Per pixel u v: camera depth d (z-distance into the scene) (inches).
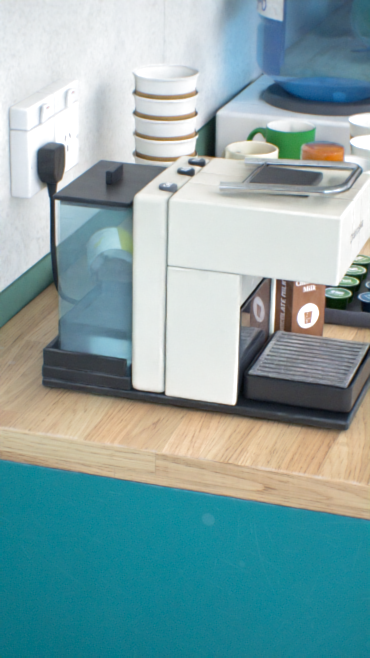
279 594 65.33
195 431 66.48
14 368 72.27
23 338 75.63
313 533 63.83
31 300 80.63
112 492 66.03
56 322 77.63
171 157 84.41
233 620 66.46
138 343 67.89
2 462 67.16
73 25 81.28
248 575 65.45
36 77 77.42
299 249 64.14
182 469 64.62
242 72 114.80
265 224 64.21
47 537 67.82
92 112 85.67
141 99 83.56
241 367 68.00
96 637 68.91
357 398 68.58
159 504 65.54
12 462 67.02
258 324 70.03
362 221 67.79
